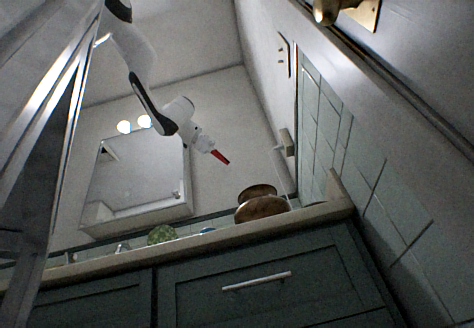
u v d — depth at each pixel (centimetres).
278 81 103.5
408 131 30.2
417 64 28.6
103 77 204.0
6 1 12.4
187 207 121.5
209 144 101.5
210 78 211.2
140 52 83.2
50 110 14.0
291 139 106.7
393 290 48.3
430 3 24.5
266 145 149.7
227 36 197.5
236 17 187.1
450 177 25.4
